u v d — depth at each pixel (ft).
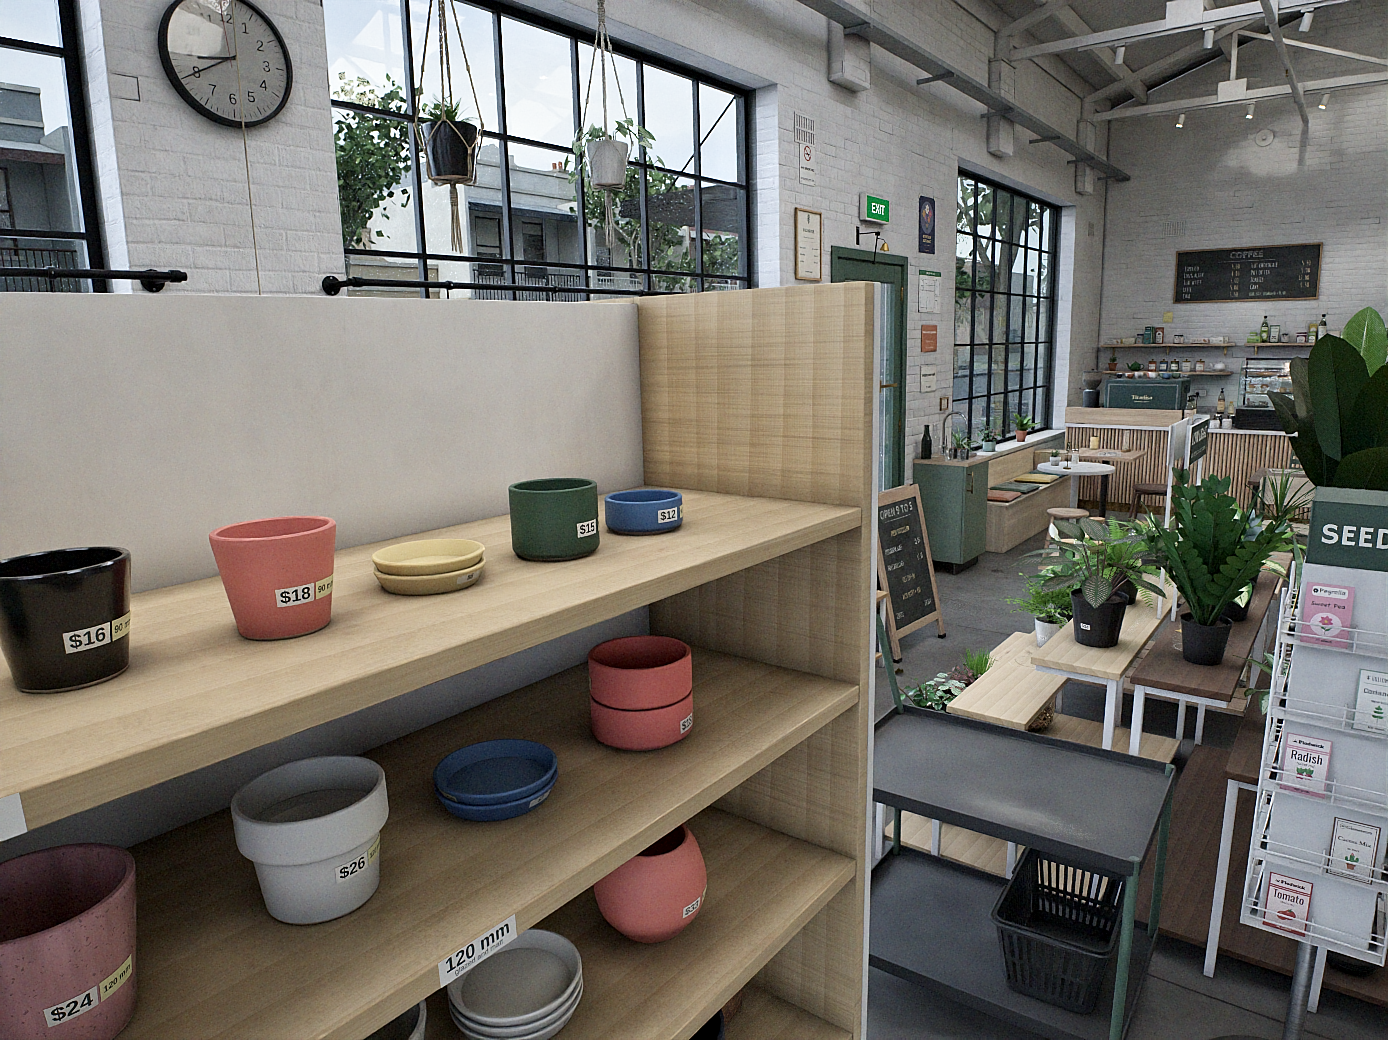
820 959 4.188
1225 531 7.824
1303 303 31.411
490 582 2.610
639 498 3.445
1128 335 35.335
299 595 2.109
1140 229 34.368
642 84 14.359
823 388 3.653
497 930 2.257
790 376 3.743
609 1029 2.985
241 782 2.901
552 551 2.819
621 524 3.205
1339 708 5.582
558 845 2.615
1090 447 27.687
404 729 3.399
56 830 2.470
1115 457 25.863
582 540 2.856
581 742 3.305
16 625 1.738
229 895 2.386
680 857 3.365
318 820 2.168
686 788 2.940
